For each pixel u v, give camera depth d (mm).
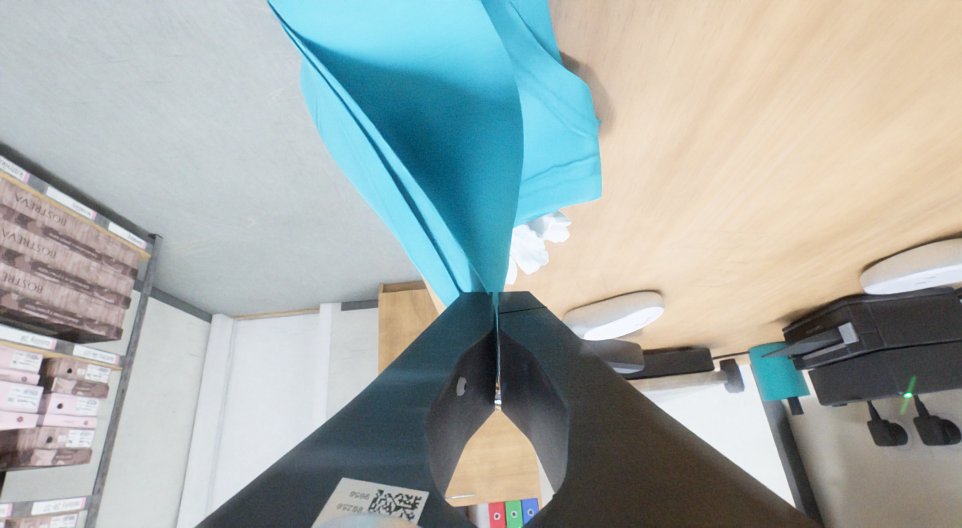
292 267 2197
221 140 1329
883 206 301
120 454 1955
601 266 351
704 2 143
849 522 804
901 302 506
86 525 1365
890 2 150
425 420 75
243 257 2044
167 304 2322
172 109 1201
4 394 1189
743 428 2422
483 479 2074
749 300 493
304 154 1428
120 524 1922
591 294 415
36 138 1246
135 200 1559
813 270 416
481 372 102
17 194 1273
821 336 522
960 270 357
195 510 2303
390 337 2350
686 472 64
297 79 1152
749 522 56
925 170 260
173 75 1102
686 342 686
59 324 1375
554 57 156
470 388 99
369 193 146
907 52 172
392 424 74
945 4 153
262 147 1376
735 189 259
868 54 171
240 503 60
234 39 1028
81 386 1412
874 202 293
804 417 895
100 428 1869
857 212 305
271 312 2763
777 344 764
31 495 1565
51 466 1358
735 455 2367
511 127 149
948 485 616
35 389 1273
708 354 699
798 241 344
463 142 162
